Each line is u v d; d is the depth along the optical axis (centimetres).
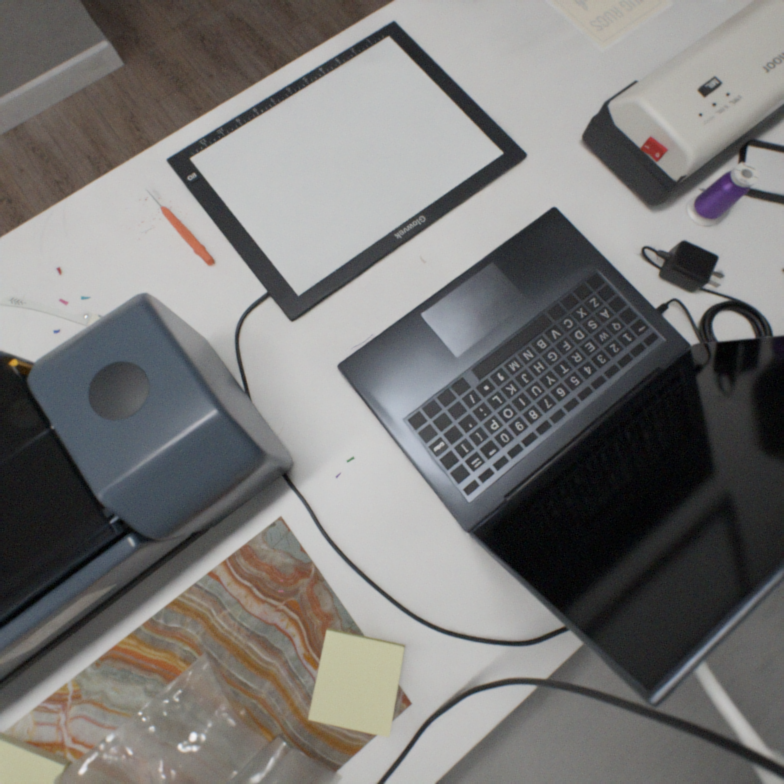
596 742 31.3
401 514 42.6
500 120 52.9
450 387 44.0
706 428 32.3
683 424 34.3
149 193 49.7
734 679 28.2
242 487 34.4
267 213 49.0
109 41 150.6
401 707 38.8
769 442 27.5
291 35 151.5
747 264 48.8
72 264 48.4
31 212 135.5
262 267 47.6
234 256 48.7
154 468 28.9
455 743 38.3
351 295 47.7
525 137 52.4
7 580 27.5
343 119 51.9
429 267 48.5
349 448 44.0
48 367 30.3
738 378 35.0
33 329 46.7
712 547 23.7
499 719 38.7
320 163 50.5
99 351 30.5
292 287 47.0
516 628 40.4
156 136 142.0
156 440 29.1
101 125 142.8
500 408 43.5
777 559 21.0
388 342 44.9
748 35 45.0
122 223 49.6
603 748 30.4
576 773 30.2
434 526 42.3
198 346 37.4
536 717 37.7
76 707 38.6
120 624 40.3
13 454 29.3
